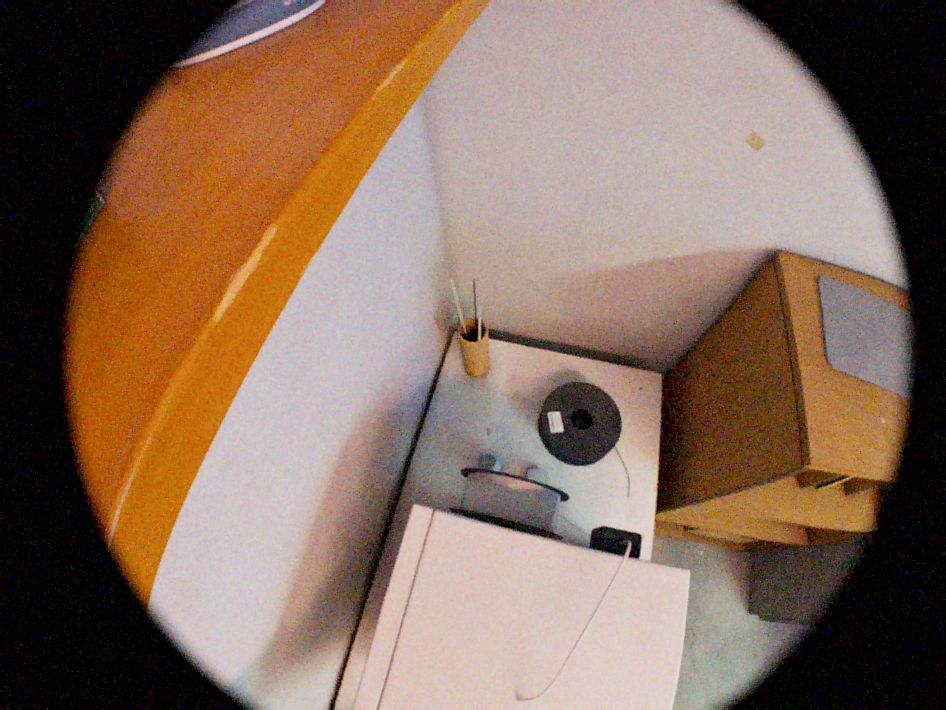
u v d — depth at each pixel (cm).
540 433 96.3
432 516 49.4
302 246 9.0
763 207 62.1
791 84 43.4
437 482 91.6
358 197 49.7
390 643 42.1
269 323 8.4
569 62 51.0
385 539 85.9
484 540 47.7
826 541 99.1
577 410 93.4
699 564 146.1
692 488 84.7
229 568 37.0
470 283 104.5
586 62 50.4
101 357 6.4
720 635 132.4
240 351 7.6
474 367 98.3
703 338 96.5
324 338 48.9
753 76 44.8
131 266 7.6
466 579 45.5
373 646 42.0
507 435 96.6
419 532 48.3
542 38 49.0
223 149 9.6
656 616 42.5
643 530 84.7
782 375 59.6
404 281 71.5
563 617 43.1
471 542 47.6
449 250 94.6
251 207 8.2
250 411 37.5
